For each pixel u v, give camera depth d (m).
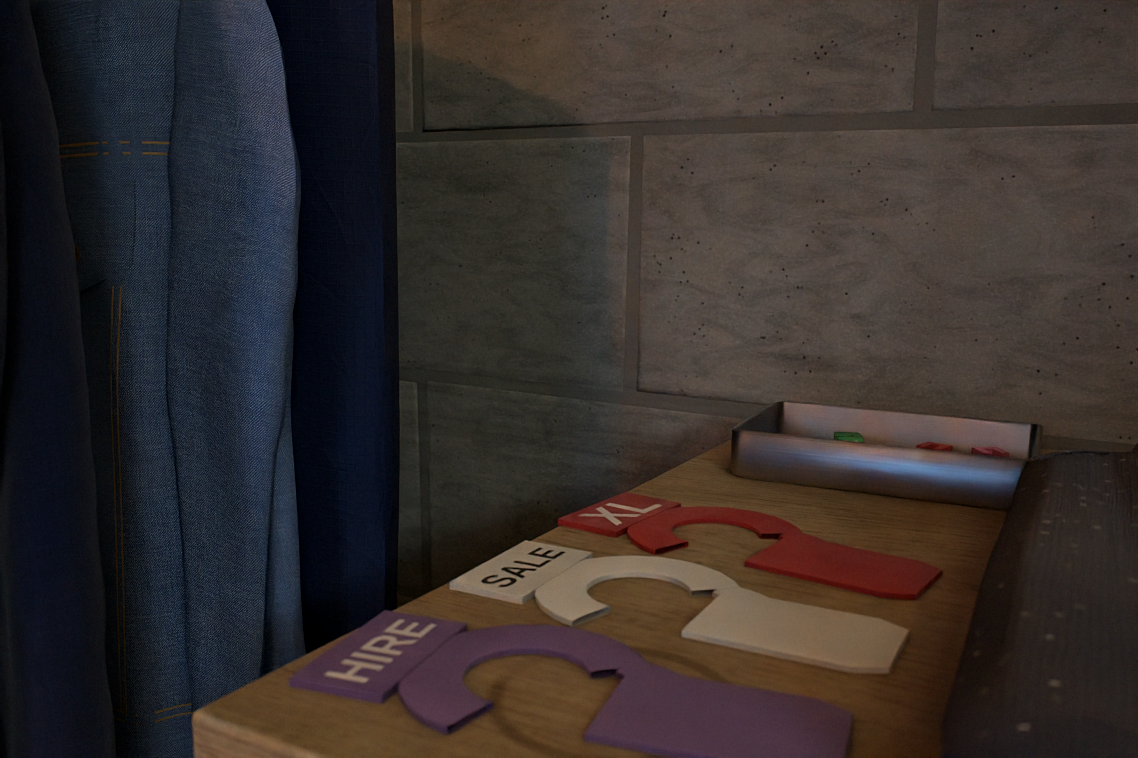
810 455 0.604
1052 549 0.338
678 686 0.347
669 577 0.451
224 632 0.628
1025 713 0.233
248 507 0.589
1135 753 0.219
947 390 0.754
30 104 0.448
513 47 0.892
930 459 0.574
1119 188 0.680
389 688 0.343
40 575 0.464
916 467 0.578
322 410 0.642
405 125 0.963
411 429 1.014
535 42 0.881
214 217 0.562
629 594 0.437
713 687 0.346
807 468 0.606
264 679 0.356
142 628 0.654
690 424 0.862
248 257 0.552
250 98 0.536
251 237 0.551
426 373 0.996
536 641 0.382
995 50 0.705
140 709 0.663
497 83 0.906
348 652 0.371
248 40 0.530
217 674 0.636
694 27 0.808
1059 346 0.712
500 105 0.907
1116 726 0.224
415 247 0.978
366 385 0.632
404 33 0.948
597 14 0.848
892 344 0.768
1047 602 0.290
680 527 0.530
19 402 0.456
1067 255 0.701
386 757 0.306
